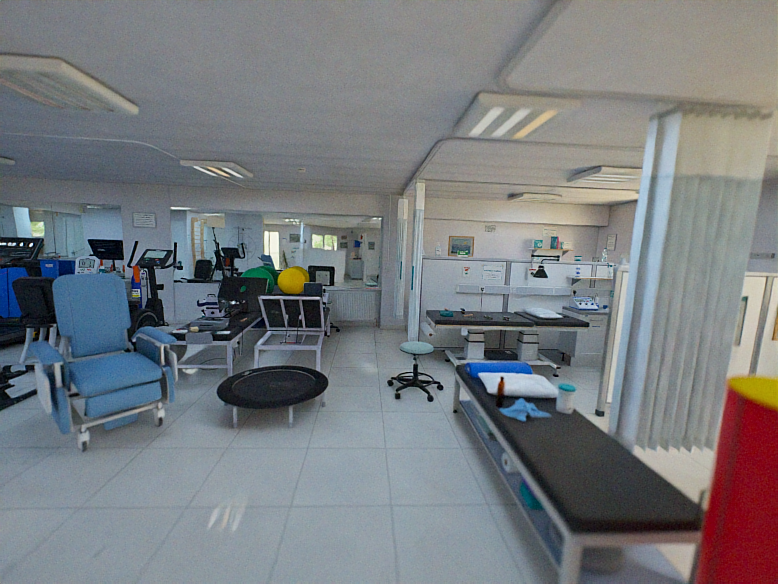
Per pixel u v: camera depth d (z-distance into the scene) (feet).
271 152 11.876
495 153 10.965
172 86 7.030
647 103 6.983
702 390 7.531
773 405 3.406
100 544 5.762
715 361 7.270
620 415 7.677
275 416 10.233
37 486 7.031
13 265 15.074
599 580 5.021
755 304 10.782
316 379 11.189
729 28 4.629
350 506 6.812
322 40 5.251
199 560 5.542
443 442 9.194
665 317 7.001
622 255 20.322
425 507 6.861
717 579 3.909
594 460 6.037
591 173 12.379
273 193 20.198
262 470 7.788
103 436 8.876
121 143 11.457
